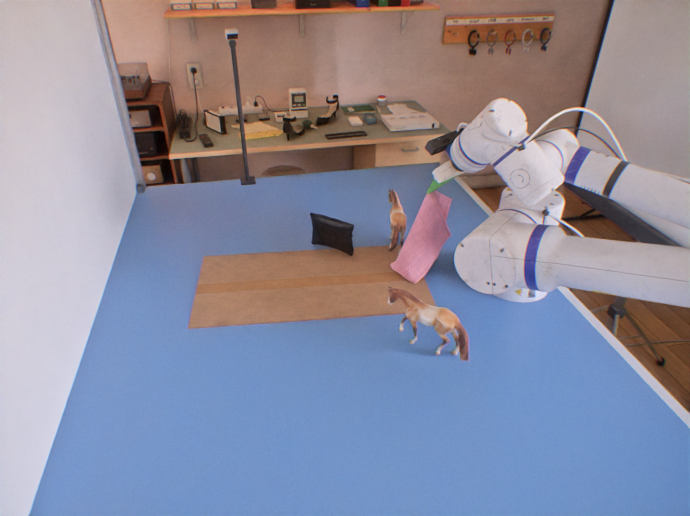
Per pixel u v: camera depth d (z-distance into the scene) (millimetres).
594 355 1199
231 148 2666
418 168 2158
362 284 1439
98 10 1634
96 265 1384
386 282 1447
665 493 903
